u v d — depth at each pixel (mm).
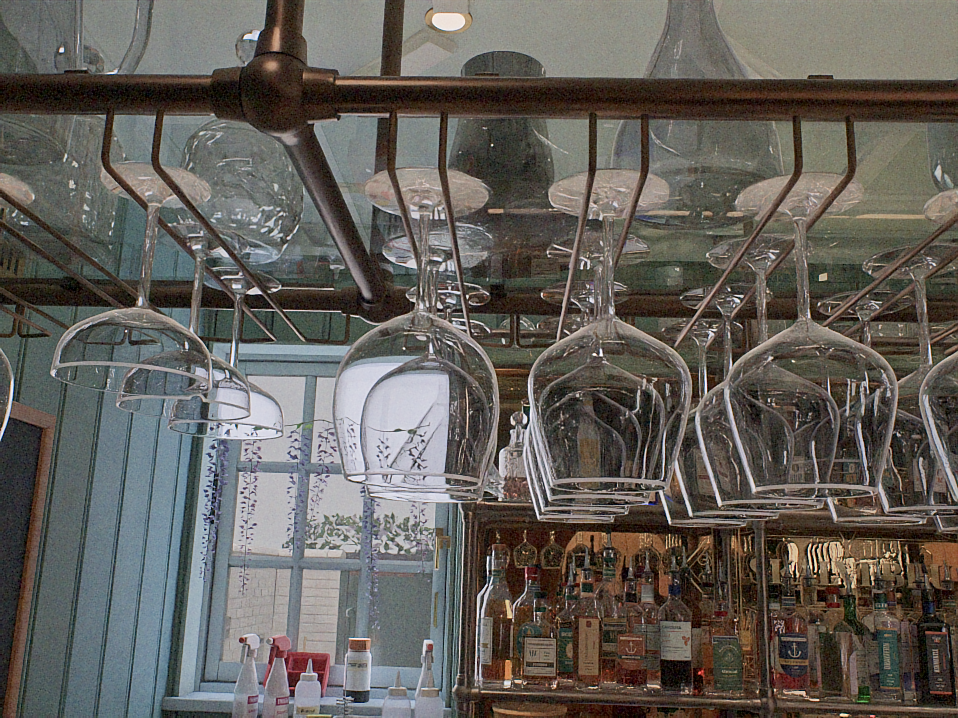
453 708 2467
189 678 2613
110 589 2176
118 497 2197
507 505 2192
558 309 1029
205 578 2553
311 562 2746
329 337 2762
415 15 1711
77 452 1987
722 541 2501
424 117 616
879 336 2255
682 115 587
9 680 1709
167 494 2509
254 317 939
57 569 1911
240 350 2836
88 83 596
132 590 2291
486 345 1023
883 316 1013
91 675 2075
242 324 1048
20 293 1057
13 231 721
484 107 588
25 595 1748
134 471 2287
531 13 1694
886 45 1757
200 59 1882
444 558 2727
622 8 1670
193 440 2696
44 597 1859
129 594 2273
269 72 577
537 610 2196
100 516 2104
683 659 2127
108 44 1839
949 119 581
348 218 798
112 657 2183
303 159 668
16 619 1734
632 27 1726
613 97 581
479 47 1808
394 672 2659
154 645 2440
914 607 2311
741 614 2508
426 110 592
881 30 1711
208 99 594
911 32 1714
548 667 2138
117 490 2191
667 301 1024
